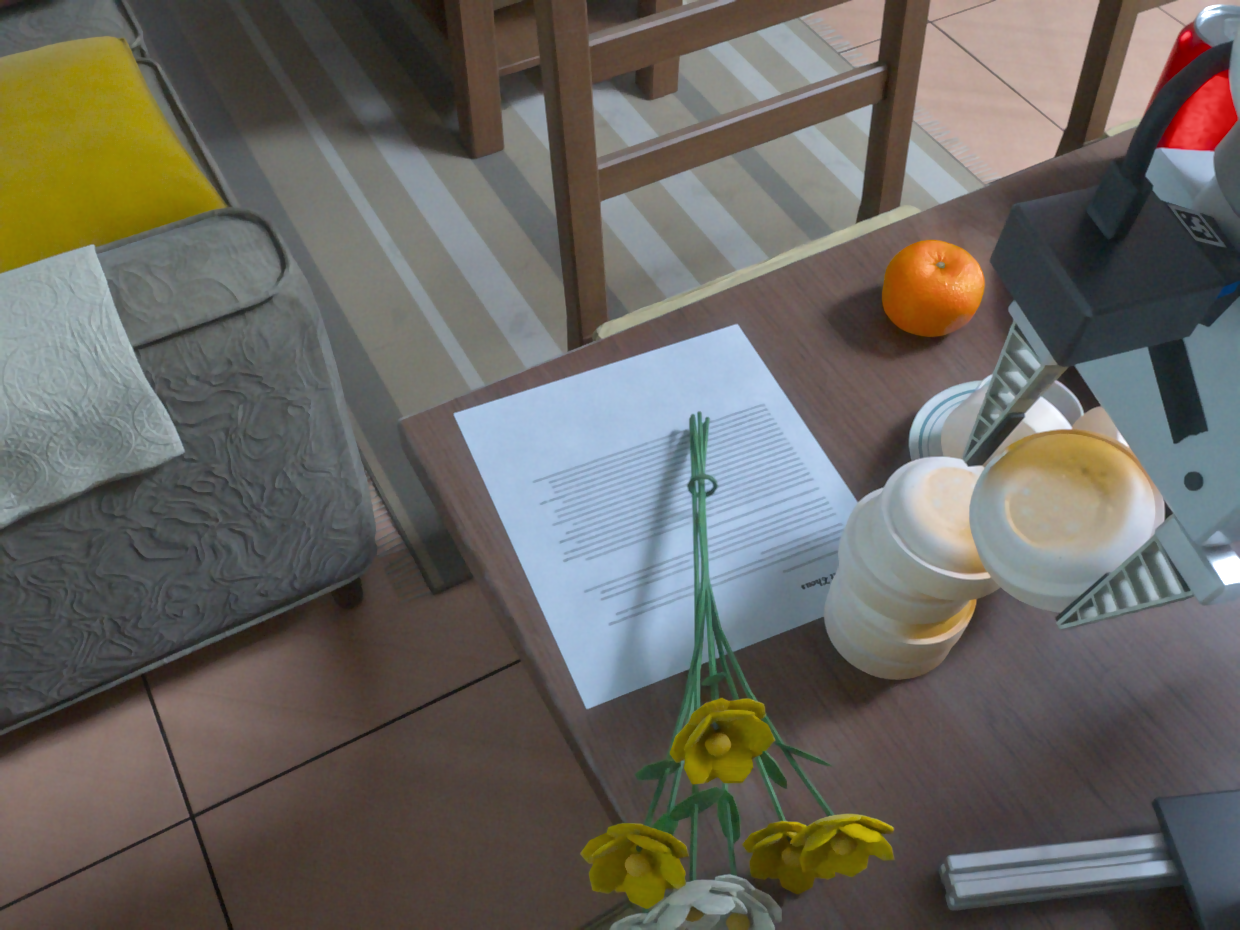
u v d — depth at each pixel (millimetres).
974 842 569
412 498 1610
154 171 1206
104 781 1373
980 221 834
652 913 474
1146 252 310
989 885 535
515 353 1771
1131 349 319
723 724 491
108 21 1558
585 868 1318
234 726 1416
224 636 1354
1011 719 607
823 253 813
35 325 976
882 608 569
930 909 550
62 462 1021
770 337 766
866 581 564
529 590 651
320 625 1499
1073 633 638
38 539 1083
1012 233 322
